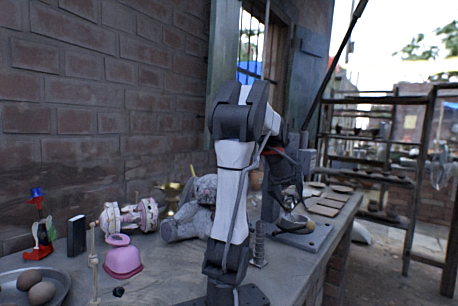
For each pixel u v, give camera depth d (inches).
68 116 29.87
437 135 313.11
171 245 29.94
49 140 28.63
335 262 55.61
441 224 136.37
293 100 80.53
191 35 44.68
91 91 31.75
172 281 23.34
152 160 40.99
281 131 26.78
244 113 17.39
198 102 48.33
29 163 27.35
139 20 35.92
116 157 35.56
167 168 43.91
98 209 34.54
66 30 28.62
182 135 46.01
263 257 26.66
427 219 139.56
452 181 132.53
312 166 33.99
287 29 77.89
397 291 77.61
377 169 208.12
